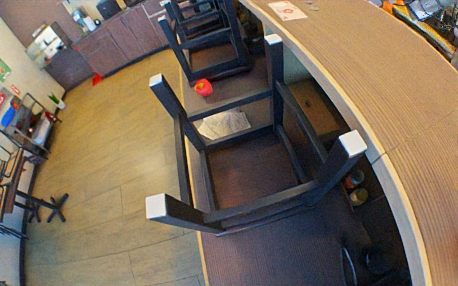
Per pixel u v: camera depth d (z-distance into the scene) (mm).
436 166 134
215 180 618
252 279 442
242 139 654
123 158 1817
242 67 901
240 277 454
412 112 185
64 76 3144
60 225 1568
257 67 915
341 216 461
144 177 1615
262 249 485
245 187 576
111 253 1275
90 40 2344
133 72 2770
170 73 2399
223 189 593
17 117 2076
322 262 408
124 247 1285
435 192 121
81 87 3280
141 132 1942
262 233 512
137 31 2464
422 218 116
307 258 430
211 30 1263
